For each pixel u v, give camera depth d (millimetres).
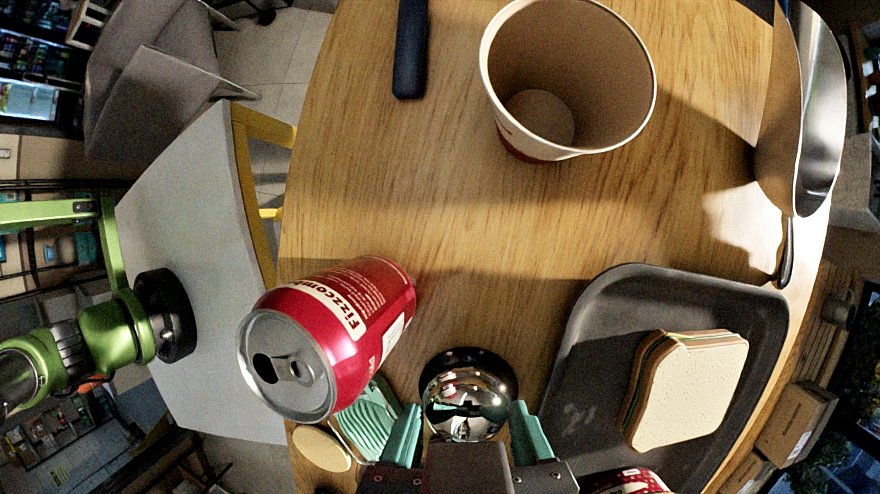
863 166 375
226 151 277
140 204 309
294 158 201
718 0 139
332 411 101
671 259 188
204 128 275
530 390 215
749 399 185
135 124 632
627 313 194
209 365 340
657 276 171
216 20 997
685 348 163
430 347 215
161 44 622
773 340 175
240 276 302
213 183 286
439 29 175
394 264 189
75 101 1186
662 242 187
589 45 112
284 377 94
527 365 211
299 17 1034
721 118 163
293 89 1104
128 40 518
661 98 168
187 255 309
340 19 178
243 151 310
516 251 198
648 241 188
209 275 309
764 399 198
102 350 177
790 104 93
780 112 105
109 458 1433
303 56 1072
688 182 177
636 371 190
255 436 356
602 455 218
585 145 142
